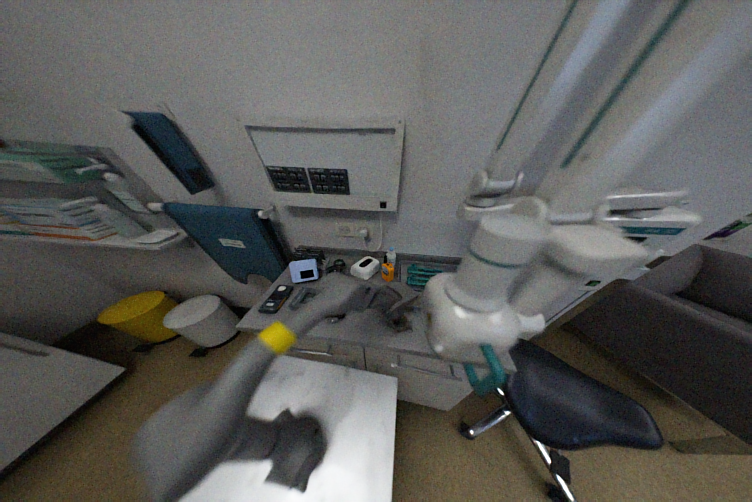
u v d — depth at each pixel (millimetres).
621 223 569
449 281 337
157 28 521
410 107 525
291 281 808
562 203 269
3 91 690
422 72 482
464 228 751
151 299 1355
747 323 1099
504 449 1026
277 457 387
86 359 1129
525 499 928
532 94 325
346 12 447
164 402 1210
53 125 739
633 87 209
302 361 676
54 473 1051
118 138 729
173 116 641
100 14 528
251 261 948
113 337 1549
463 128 539
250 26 486
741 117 485
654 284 1116
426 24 440
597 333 1144
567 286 282
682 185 576
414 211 731
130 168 803
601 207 275
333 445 525
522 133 351
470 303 303
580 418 735
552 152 552
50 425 1087
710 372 885
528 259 236
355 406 580
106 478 1020
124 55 569
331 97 538
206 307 1278
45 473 1055
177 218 823
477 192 438
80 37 564
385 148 556
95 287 1538
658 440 687
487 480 958
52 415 1083
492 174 411
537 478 969
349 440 530
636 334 1016
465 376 689
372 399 591
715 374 878
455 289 317
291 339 263
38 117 729
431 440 1040
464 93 495
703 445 993
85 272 1474
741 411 867
